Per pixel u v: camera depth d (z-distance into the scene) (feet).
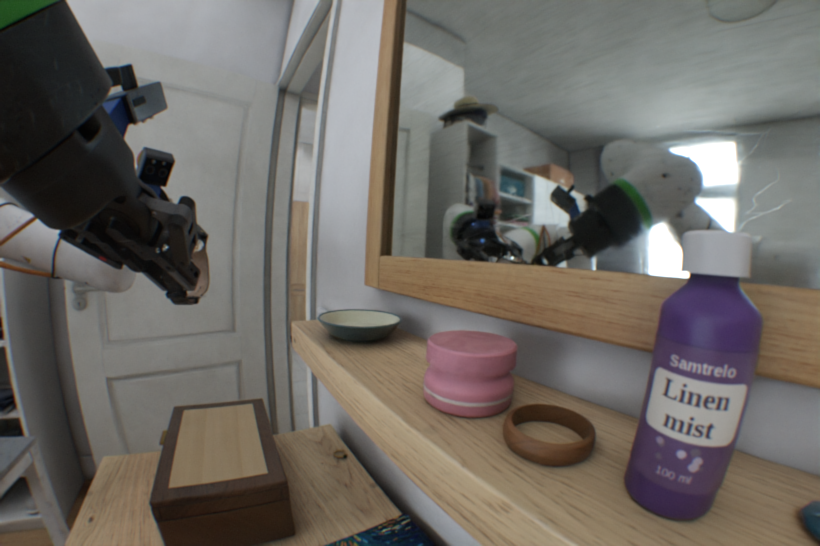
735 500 0.272
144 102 0.540
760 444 0.345
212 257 4.157
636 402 0.557
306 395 8.024
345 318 1.285
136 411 3.375
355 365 0.868
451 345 0.637
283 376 5.149
